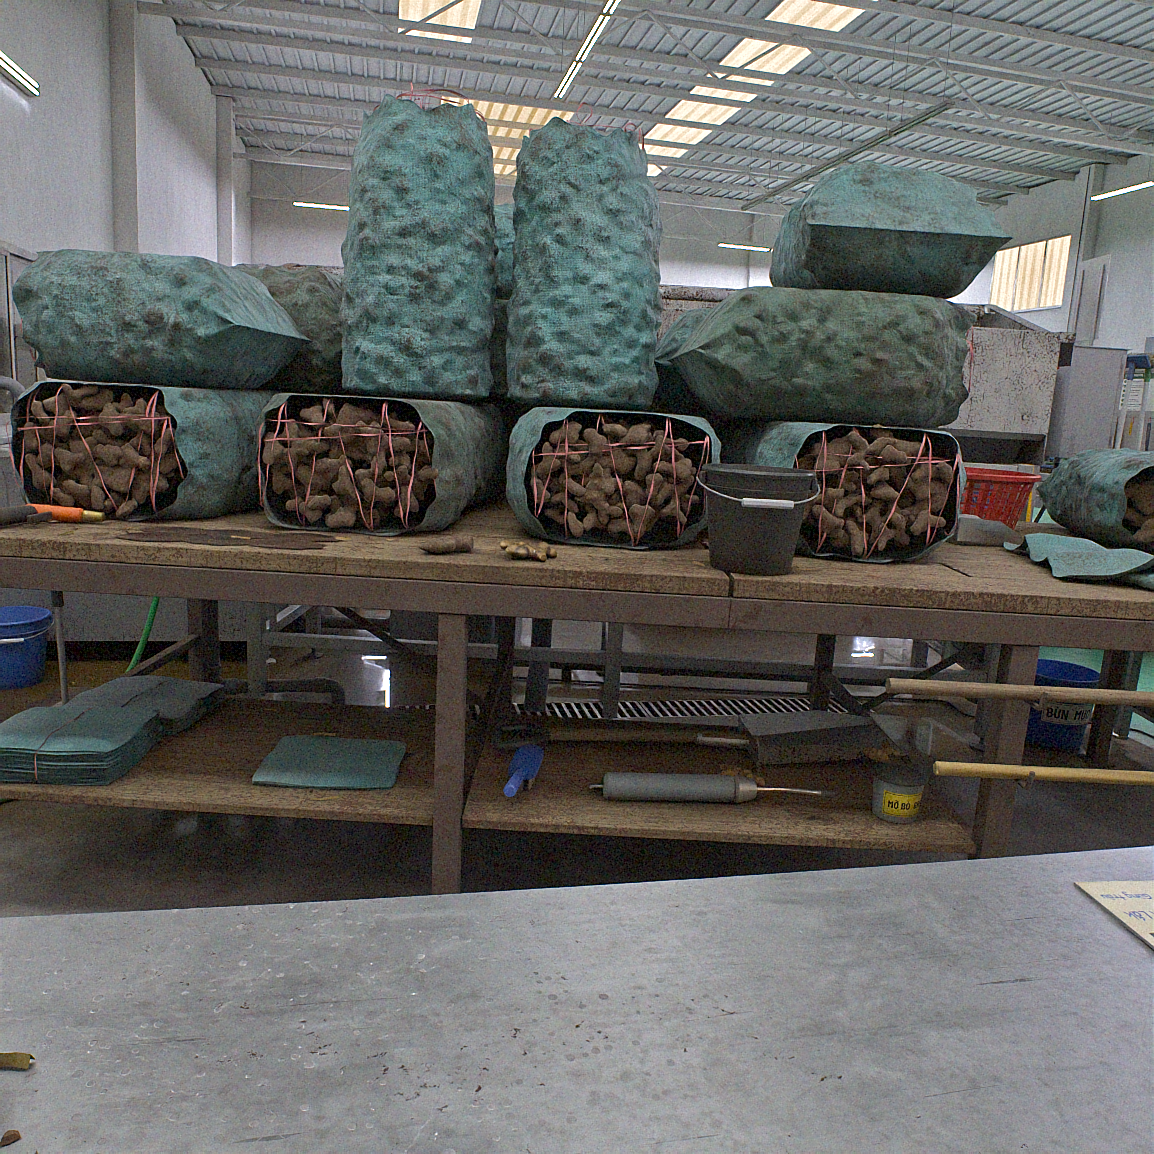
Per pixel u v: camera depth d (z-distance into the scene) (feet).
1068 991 1.266
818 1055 1.114
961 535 7.213
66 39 26.647
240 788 5.831
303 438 5.888
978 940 1.384
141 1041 1.068
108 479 5.986
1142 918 1.456
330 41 41.792
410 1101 1.004
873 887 1.529
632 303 6.718
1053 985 1.278
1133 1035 1.176
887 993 1.244
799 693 11.683
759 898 1.476
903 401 6.134
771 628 5.297
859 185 6.034
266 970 1.218
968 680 9.915
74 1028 1.081
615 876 6.921
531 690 10.178
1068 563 6.040
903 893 1.514
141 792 5.683
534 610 5.285
